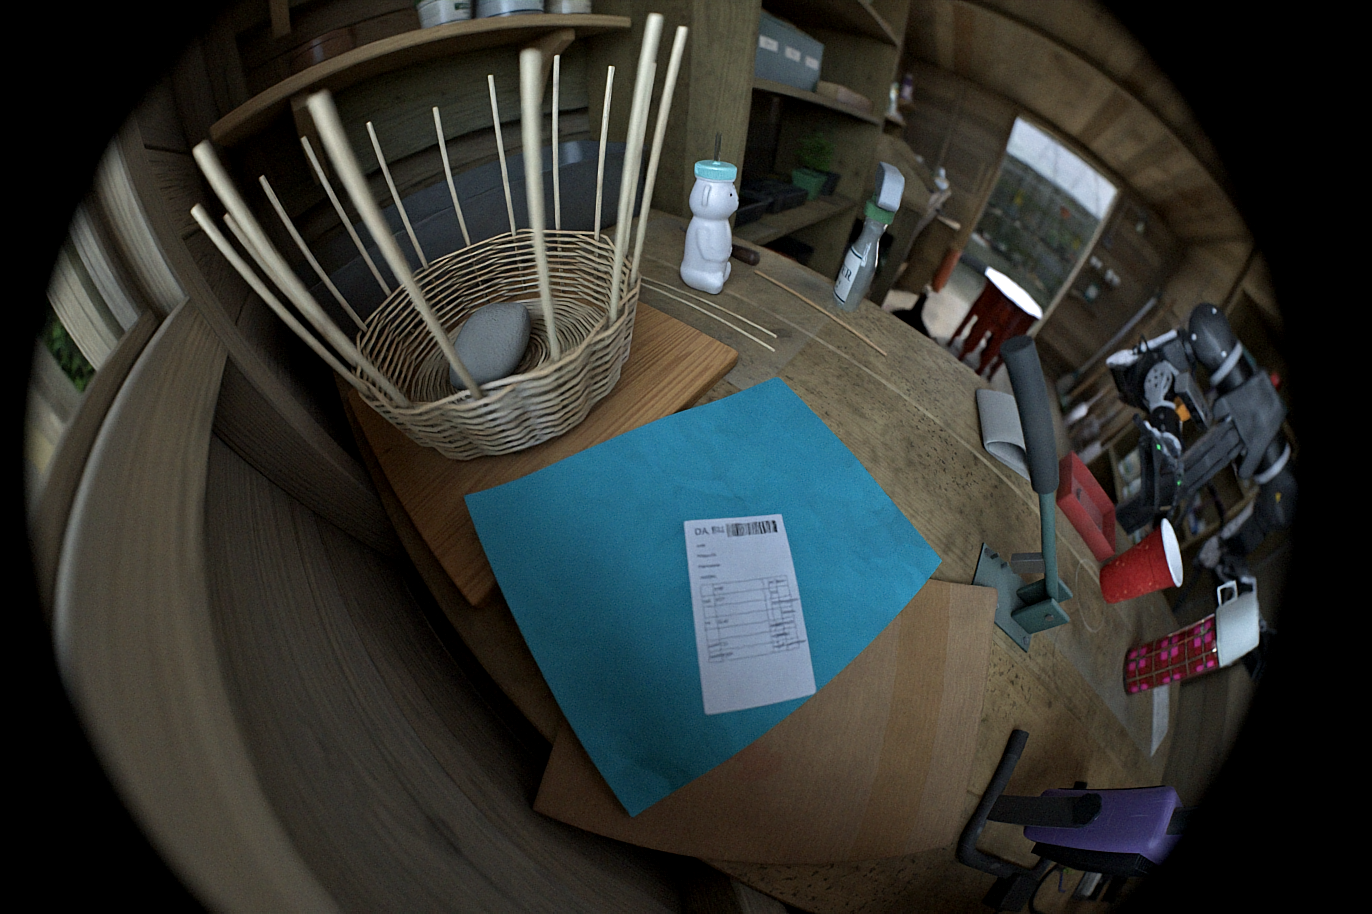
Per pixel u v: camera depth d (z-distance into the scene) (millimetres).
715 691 179
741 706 174
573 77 390
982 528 236
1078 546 218
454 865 63
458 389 266
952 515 243
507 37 224
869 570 217
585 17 220
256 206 177
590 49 348
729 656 190
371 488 238
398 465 237
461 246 334
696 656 191
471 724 181
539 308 327
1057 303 1442
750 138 872
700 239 319
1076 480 260
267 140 126
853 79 568
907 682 174
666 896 117
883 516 242
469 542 209
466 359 237
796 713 171
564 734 163
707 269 350
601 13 274
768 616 203
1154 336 671
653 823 135
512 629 198
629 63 349
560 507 223
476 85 300
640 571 217
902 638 191
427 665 198
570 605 202
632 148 113
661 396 275
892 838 114
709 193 279
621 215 143
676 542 228
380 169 321
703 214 299
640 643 194
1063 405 1536
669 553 224
